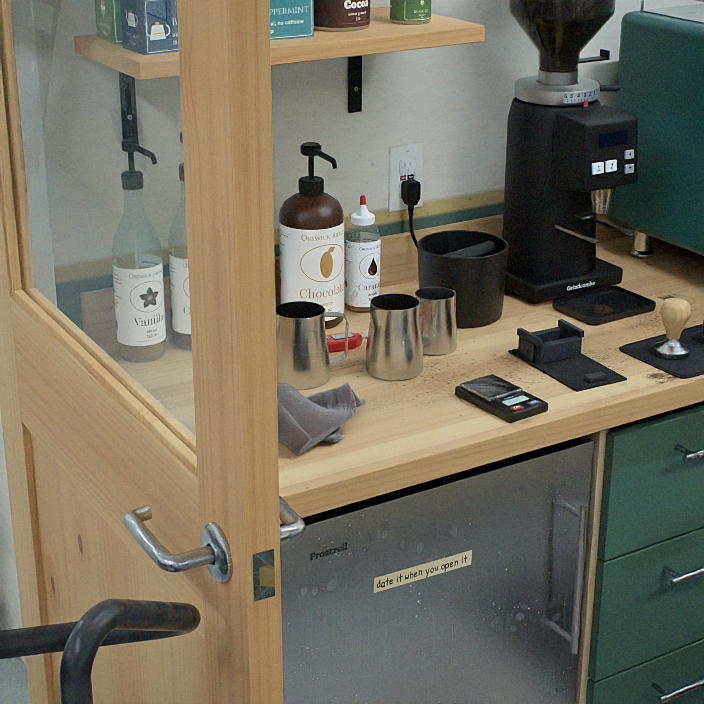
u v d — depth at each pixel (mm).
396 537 1997
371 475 1878
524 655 2223
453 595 2096
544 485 2121
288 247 2299
